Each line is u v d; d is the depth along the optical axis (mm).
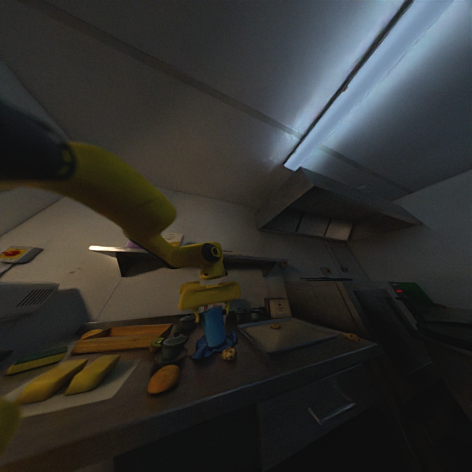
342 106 727
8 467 176
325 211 1707
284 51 595
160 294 837
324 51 595
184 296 335
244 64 630
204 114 818
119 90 713
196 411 257
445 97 748
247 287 1075
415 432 396
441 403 464
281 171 1250
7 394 284
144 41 568
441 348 466
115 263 856
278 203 1218
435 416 421
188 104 771
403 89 716
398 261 1545
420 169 1237
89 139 957
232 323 747
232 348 435
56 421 229
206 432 581
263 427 276
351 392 372
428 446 384
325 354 430
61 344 510
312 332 602
